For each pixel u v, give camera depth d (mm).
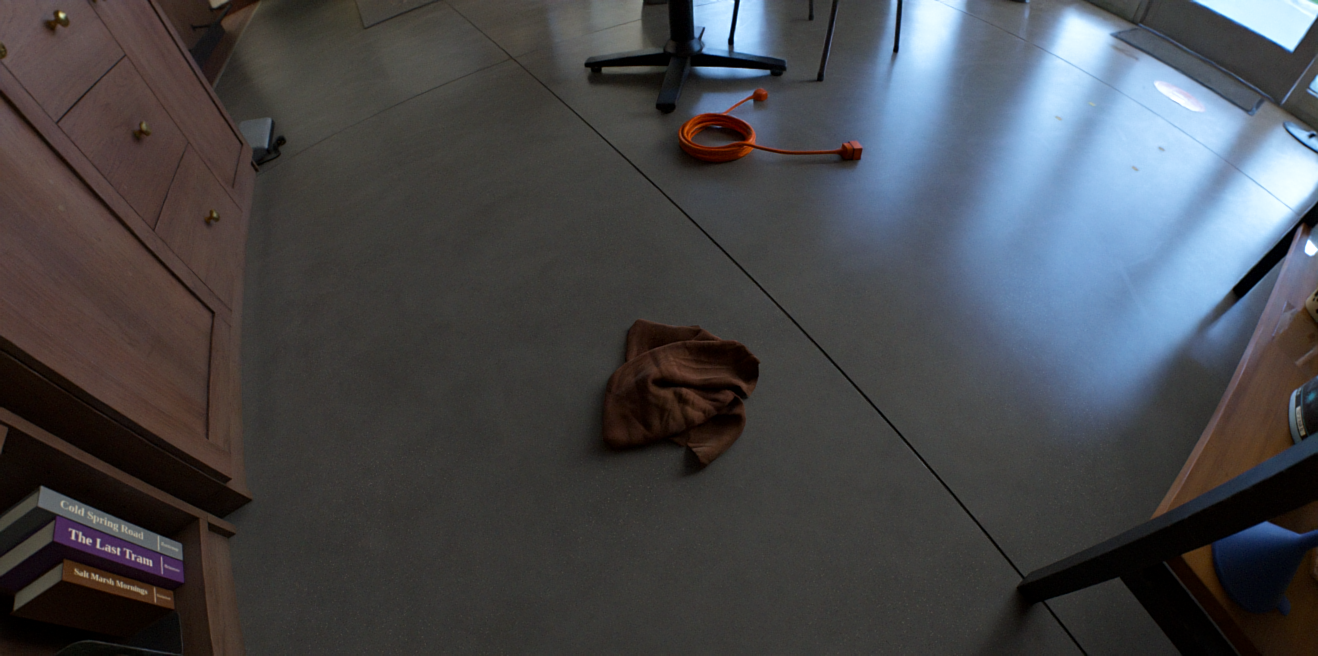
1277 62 1529
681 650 592
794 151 1122
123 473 484
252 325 949
